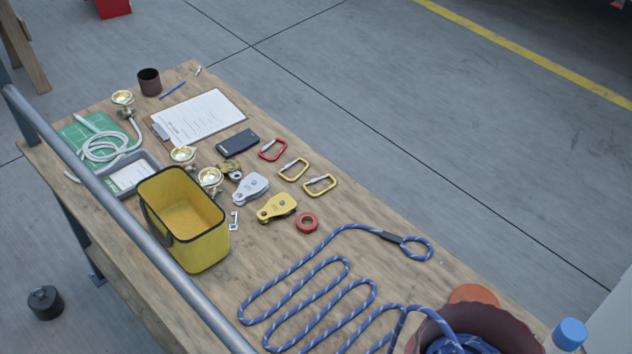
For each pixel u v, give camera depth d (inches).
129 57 144.12
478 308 38.76
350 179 70.53
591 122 131.49
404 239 63.65
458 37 154.97
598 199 114.72
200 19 157.58
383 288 59.67
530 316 57.86
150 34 151.68
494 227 108.88
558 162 121.89
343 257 61.71
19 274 98.54
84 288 96.97
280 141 74.57
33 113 62.12
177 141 74.16
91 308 94.36
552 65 146.97
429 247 63.02
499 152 123.54
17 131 123.80
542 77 143.22
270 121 77.71
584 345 91.50
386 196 113.64
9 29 122.68
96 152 72.31
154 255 49.63
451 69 144.49
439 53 149.34
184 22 156.28
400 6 165.61
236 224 64.84
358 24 158.12
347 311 57.66
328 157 120.94
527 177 118.48
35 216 107.55
